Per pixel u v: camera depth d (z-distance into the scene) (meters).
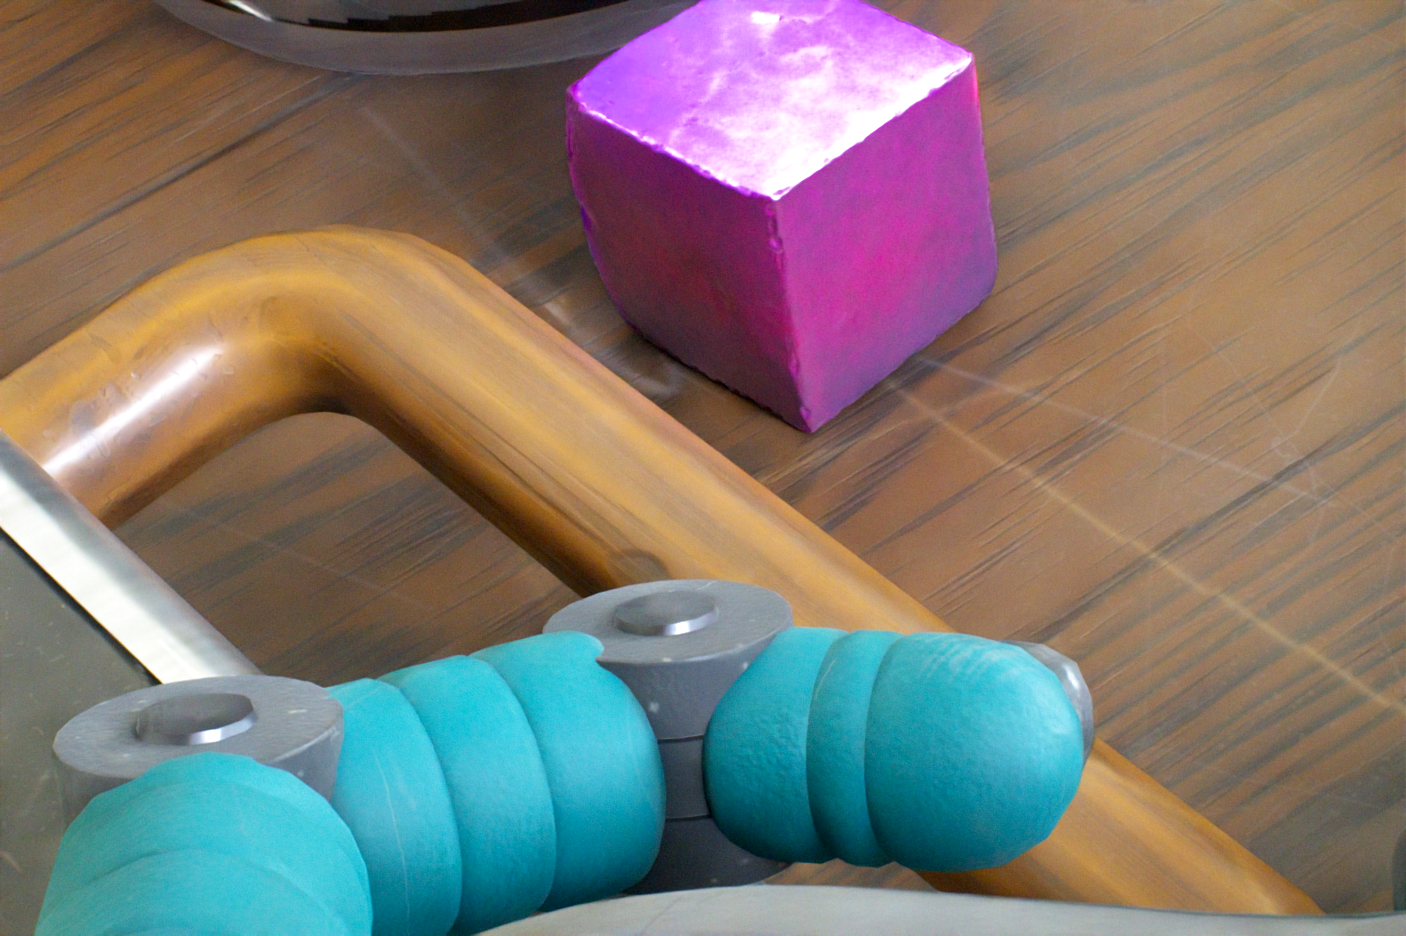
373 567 0.335
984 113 0.370
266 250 0.303
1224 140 0.362
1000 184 0.362
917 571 0.324
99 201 0.381
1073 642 0.315
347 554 0.336
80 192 0.382
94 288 0.370
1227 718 0.306
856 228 0.330
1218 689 0.309
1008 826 0.184
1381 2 0.374
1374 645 0.310
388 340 0.294
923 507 0.330
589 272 0.361
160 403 0.299
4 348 0.365
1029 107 0.370
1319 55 0.370
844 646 0.187
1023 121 0.369
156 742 0.180
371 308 0.296
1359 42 0.370
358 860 0.177
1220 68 0.370
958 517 0.328
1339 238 0.349
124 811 0.172
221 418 0.302
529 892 0.185
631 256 0.341
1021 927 0.123
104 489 0.299
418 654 0.326
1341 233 0.349
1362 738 0.303
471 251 0.366
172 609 0.272
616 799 0.185
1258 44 0.372
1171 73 0.371
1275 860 0.295
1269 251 0.349
